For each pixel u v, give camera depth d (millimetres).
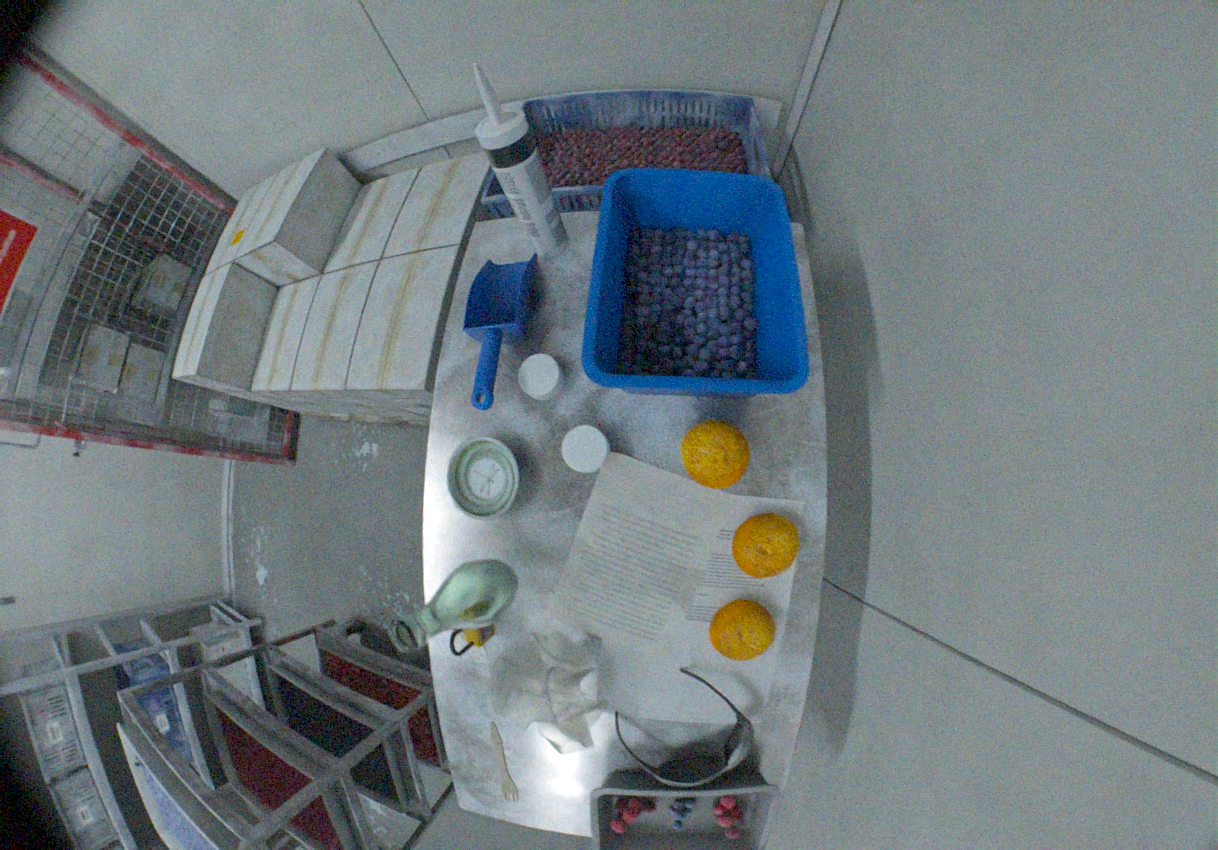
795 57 556
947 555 335
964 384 332
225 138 428
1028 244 207
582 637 360
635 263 415
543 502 388
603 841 267
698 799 308
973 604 271
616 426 402
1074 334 171
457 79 597
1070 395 181
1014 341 247
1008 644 205
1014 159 191
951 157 282
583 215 454
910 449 443
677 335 399
